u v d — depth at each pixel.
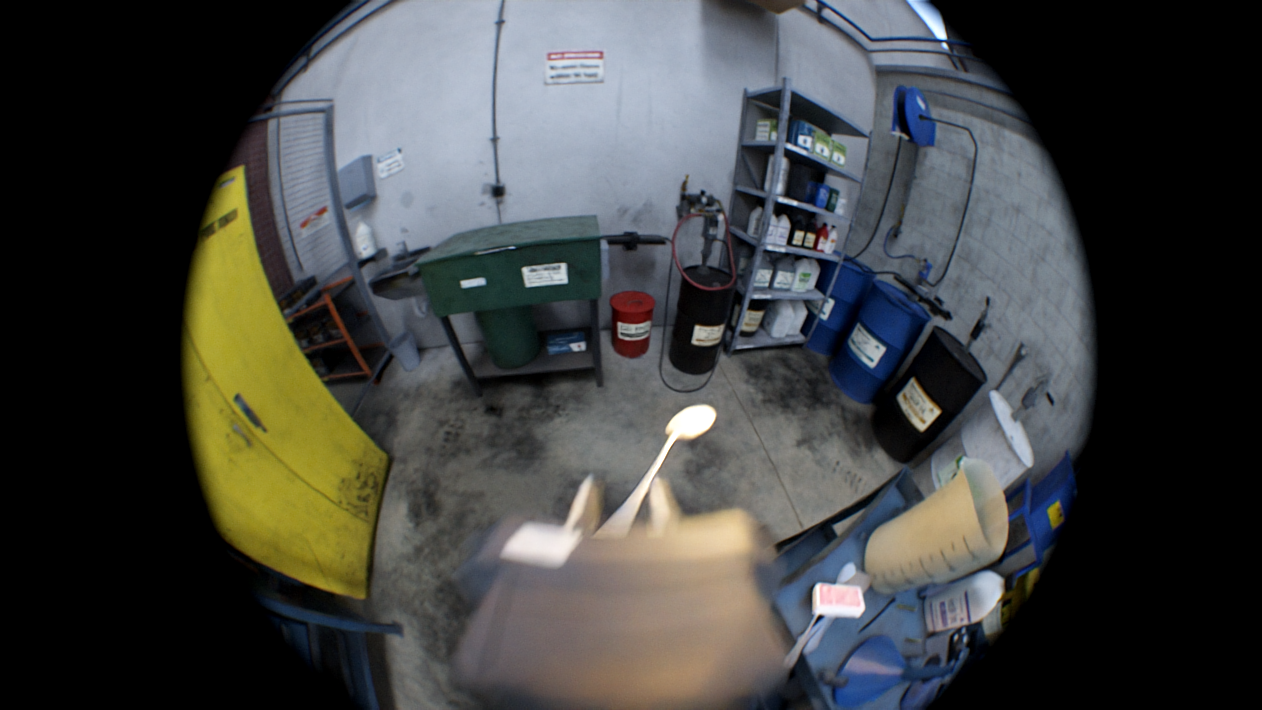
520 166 1.217
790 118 1.011
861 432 1.415
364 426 1.182
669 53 0.837
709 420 0.228
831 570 0.272
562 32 0.636
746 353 2.037
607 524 0.123
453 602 0.601
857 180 1.102
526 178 1.280
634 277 1.911
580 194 1.432
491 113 0.924
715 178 1.485
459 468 1.148
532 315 1.501
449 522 0.906
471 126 0.939
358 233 0.962
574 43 0.714
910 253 1.268
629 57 0.842
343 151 0.578
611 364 1.865
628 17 0.611
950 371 0.778
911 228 1.183
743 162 1.414
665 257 1.845
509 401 1.548
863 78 0.740
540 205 1.421
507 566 0.056
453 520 0.921
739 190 1.559
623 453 1.340
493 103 0.868
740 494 1.161
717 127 1.230
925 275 1.101
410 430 1.261
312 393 0.520
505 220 1.424
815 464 1.264
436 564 0.718
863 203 1.599
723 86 1.015
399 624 0.377
